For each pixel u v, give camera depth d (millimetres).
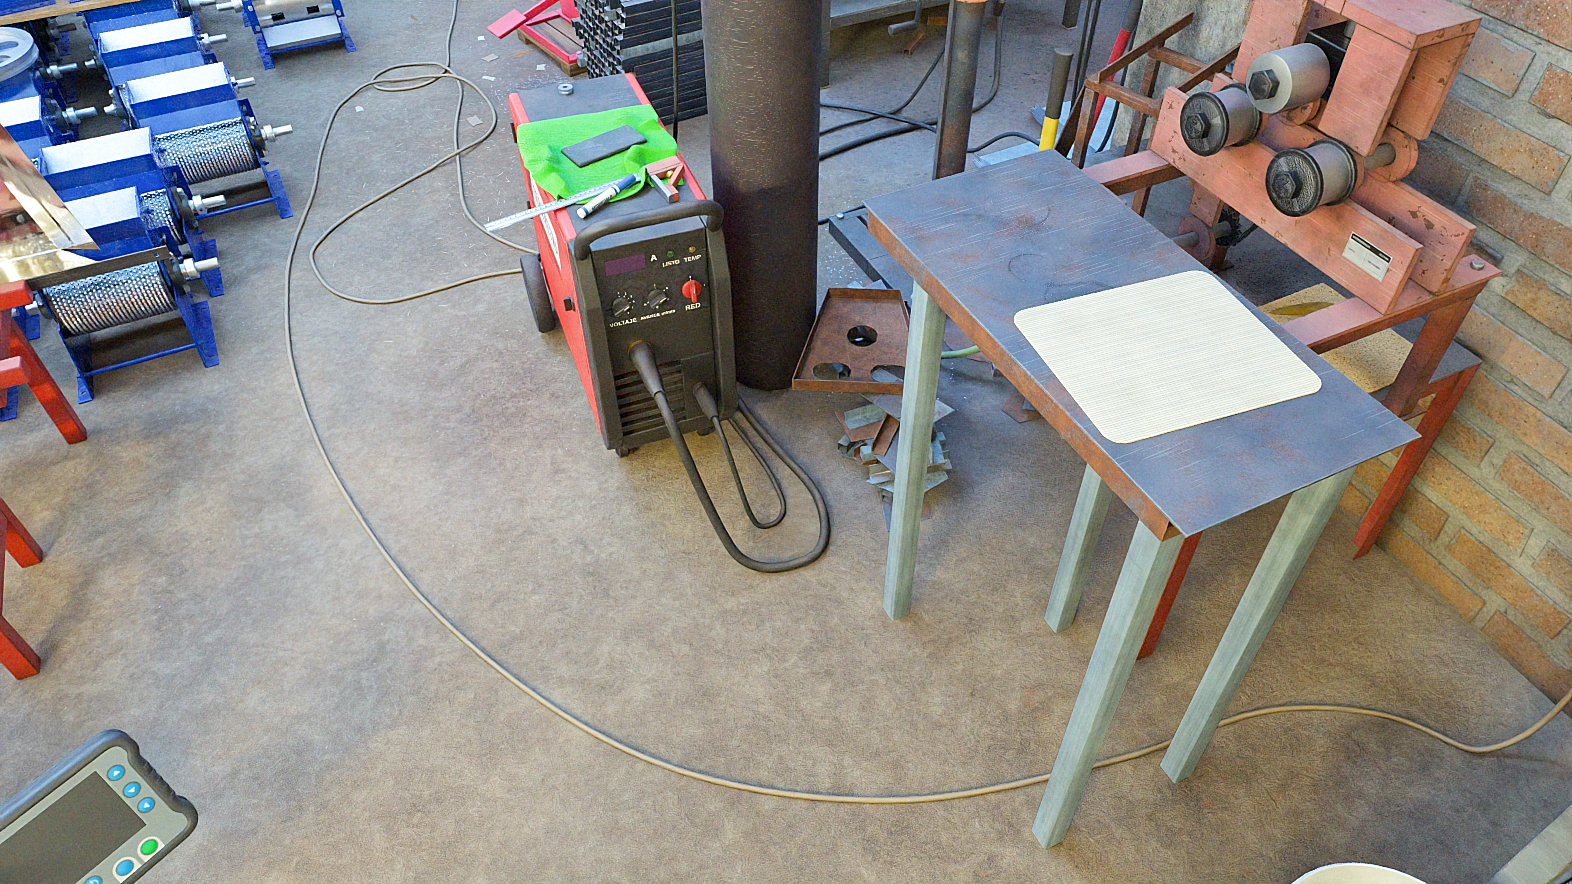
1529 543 1919
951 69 2435
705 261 2022
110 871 1453
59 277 2278
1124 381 1343
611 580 2197
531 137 2188
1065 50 2025
